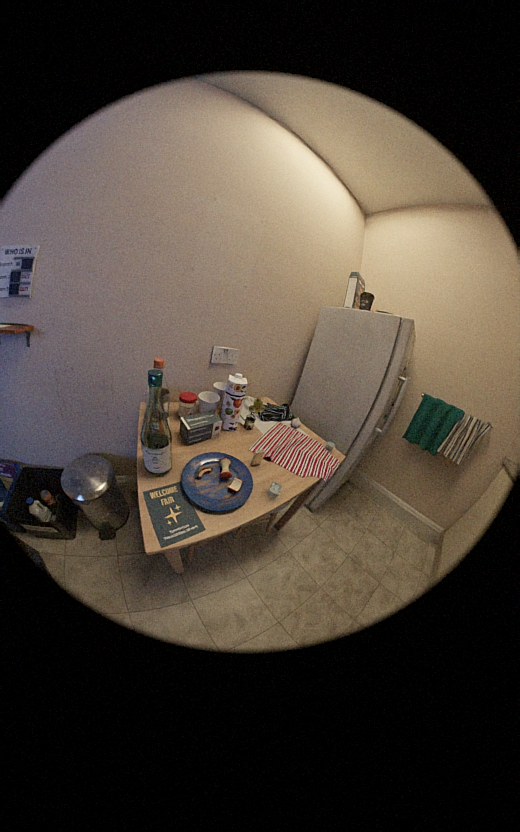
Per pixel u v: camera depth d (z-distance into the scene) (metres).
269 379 1.024
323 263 0.956
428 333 0.773
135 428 0.670
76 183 0.202
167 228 0.481
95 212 0.310
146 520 0.213
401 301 0.943
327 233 0.891
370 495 0.938
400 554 0.362
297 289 0.910
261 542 0.617
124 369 0.578
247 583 0.367
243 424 0.677
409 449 0.800
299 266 0.863
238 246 0.653
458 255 0.465
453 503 0.354
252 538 0.638
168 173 0.372
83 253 0.352
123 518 0.503
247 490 0.351
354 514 0.793
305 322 1.032
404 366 0.674
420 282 0.784
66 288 0.359
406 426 0.863
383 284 1.062
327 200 0.793
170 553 0.228
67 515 0.310
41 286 0.293
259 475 0.425
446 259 0.559
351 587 0.272
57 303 0.354
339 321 0.864
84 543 0.282
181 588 0.284
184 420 0.496
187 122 0.249
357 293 0.868
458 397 0.557
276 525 0.721
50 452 0.424
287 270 0.830
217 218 0.557
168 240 0.503
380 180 0.595
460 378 0.557
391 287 1.003
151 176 0.347
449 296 0.603
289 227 0.739
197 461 0.414
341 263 1.058
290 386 1.161
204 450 0.480
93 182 0.241
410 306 0.882
